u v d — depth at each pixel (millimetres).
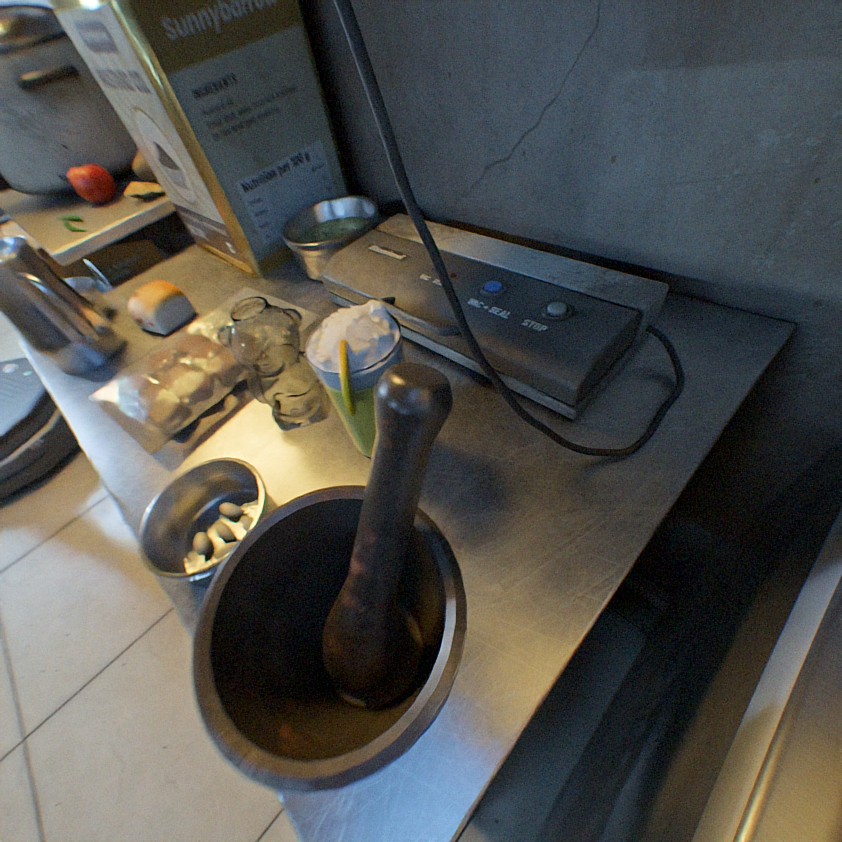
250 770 166
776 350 404
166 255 2074
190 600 356
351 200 667
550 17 408
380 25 535
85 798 973
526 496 357
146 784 964
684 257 456
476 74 488
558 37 413
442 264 247
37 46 752
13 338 2464
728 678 322
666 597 925
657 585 924
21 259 512
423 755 261
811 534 350
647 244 474
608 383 417
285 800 261
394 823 245
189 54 505
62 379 611
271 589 252
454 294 260
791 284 408
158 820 921
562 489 355
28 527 1519
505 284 445
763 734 209
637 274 504
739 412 527
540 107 462
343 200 671
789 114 342
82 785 990
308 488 406
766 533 488
